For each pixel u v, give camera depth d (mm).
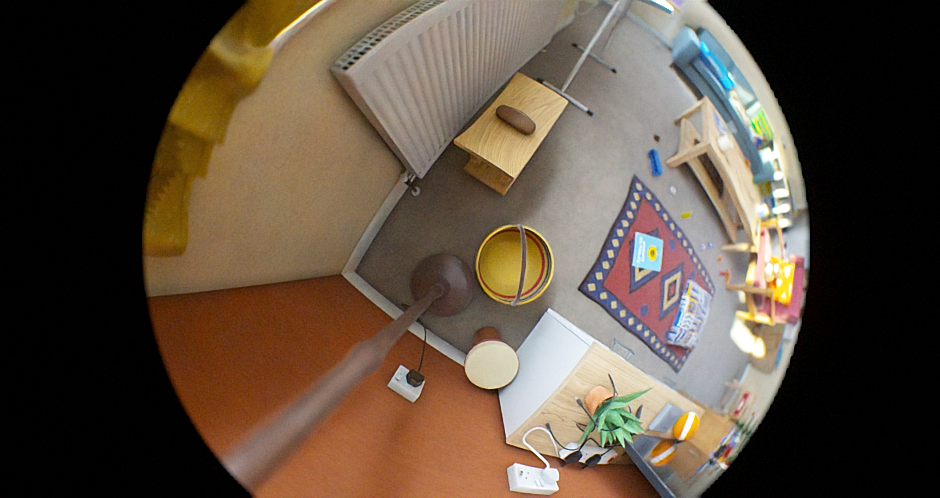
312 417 103
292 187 394
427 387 591
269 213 356
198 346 103
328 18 164
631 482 323
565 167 1007
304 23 121
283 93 218
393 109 442
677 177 1013
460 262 965
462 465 338
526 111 735
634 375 479
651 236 992
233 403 108
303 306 510
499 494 269
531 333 908
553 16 638
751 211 568
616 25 504
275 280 472
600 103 1025
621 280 983
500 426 573
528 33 640
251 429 103
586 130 1016
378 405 398
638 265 975
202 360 96
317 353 406
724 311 981
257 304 348
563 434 472
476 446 429
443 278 933
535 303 983
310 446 175
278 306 416
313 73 247
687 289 916
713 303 984
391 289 983
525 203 999
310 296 578
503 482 316
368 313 775
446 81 533
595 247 994
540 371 641
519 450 475
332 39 216
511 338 977
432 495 214
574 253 992
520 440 472
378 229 982
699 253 997
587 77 1033
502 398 713
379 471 219
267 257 406
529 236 933
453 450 379
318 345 433
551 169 1006
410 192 999
